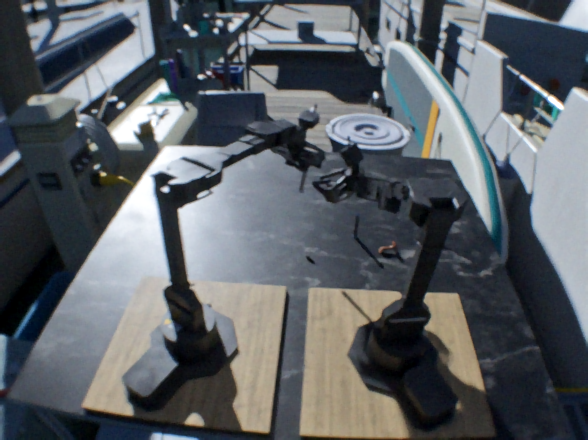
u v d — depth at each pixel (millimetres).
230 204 1410
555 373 1678
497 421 769
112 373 845
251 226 1311
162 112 2348
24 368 848
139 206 1396
